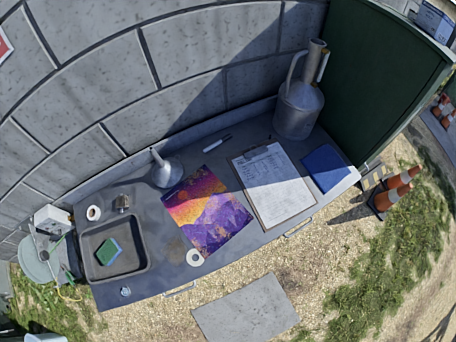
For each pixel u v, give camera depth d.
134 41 0.356
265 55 0.597
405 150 1.647
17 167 0.378
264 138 0.763
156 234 0.608
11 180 0.385
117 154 0.648
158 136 0.692
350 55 0.498
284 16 0.462
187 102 0.626
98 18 0.254
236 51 0.530
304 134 0.721
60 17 0.191
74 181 0.614
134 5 0.276
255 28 0.475
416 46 0.250
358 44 0.439
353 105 0.613
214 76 0.583
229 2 0.373
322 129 0.777
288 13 0.454
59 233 0.654
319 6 0.449
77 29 0.244
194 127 0.703
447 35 0.185
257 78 0.676
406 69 0.327
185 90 0.578
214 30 0.433
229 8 0.385
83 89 0.378
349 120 0.672
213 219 0.623
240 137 0.770
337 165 0.688
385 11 0.263
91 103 0.427
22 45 0.169
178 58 0.465
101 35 0.294
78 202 0.668
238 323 1.097
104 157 0.620
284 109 0.645
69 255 0.807
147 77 0.467
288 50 0.605
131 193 0.680
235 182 0.682
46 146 0.421
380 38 0.348
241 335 1.049
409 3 0.433
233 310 1.147
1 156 0.302
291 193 0.649
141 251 0.577
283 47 0.584
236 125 0.799
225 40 0.478
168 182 0.660
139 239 0.596
